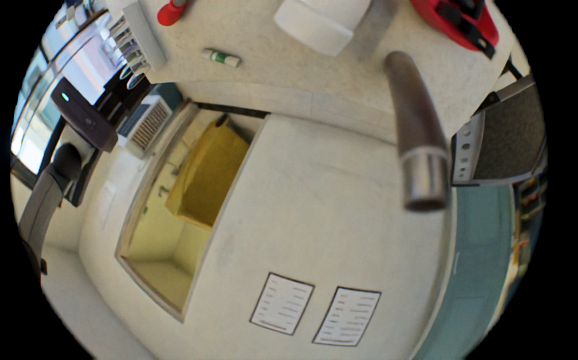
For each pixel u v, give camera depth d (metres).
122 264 0.987
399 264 0.868
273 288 0.902
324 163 1.303
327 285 0.888
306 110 1.423
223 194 1.773
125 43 0.135
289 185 1.245
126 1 0.075
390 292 0.777
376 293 0.791
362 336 0.633
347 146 1.357
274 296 0.874
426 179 0.052
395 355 0.418
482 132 0.185
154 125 1.501
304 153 1.359
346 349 0.593
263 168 1.328
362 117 1.240
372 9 0.077
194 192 1.526
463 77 0.073
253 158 1.378
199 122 2.300
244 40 0.147
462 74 0.072
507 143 0.132
